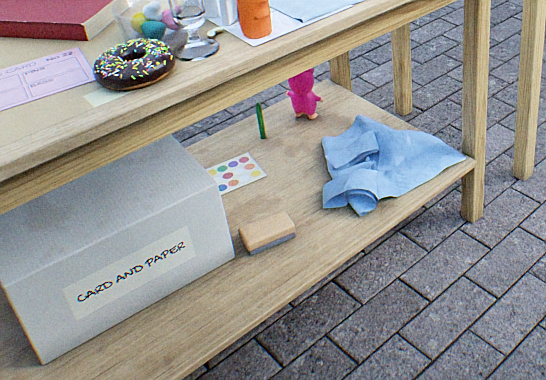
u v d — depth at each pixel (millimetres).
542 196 1617
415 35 2376
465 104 1386
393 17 1051
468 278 1386
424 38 2357
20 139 640
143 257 1007
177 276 1069
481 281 1373
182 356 967
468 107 1383
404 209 1281
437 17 2512
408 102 1907
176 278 1069
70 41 829
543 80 2112
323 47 953
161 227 1014
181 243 1053
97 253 944
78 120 673
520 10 2582
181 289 1083
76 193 1029
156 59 739
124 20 887
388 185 1331
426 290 1347
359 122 1485
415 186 1337
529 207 1581
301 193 1314
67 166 701
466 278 1386
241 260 1148
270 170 1375
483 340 1246
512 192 1628
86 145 711
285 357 1193
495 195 1619
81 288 943
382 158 1406
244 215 1251
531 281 1375
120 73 713
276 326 1254
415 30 2411
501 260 1428
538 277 1388
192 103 806
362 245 1197
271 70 890
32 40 830
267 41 840
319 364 1182
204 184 1062
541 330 1263
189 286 1090
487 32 1310
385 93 2027
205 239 1087
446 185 1357
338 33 967
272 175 1361
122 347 975
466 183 1483
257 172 1365
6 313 1017
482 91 1367
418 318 1285
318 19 896
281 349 1208
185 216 1042
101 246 946
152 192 1039
